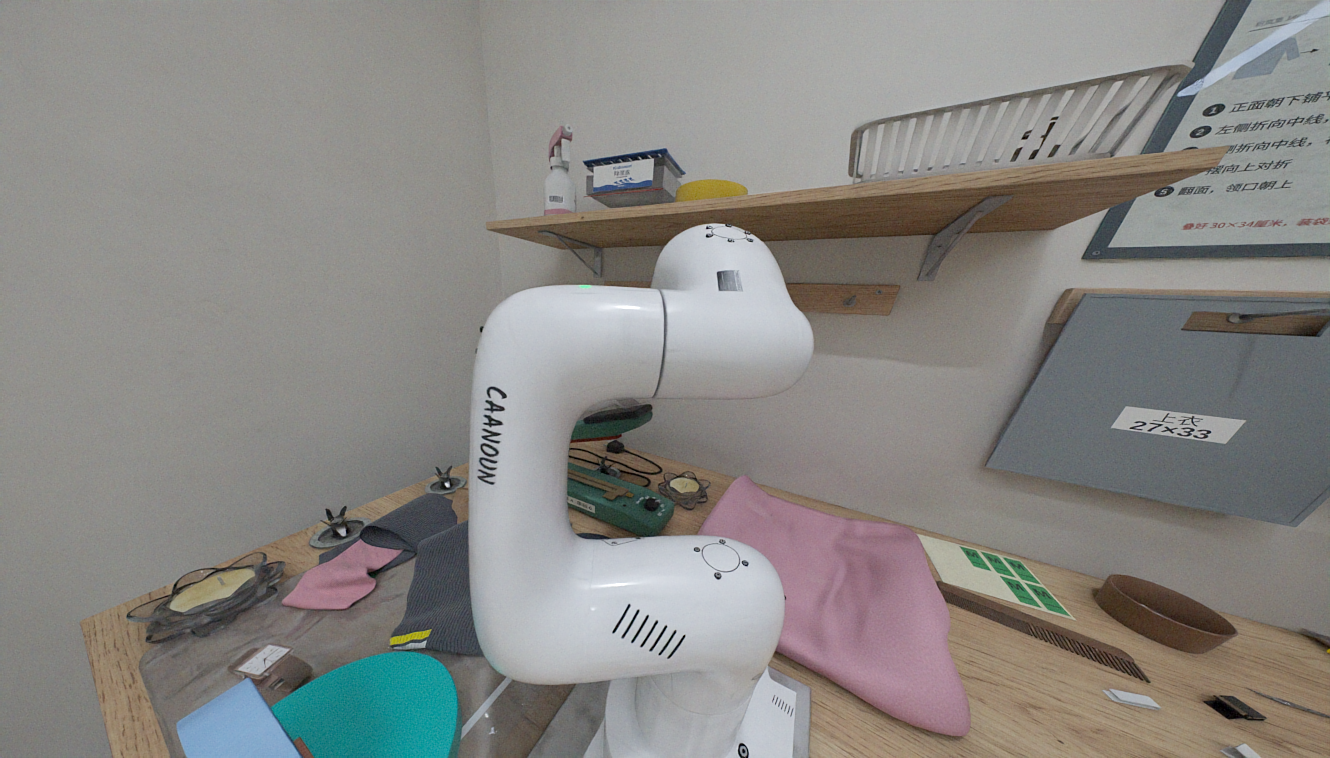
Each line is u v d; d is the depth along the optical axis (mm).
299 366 572
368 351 655
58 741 454
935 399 515
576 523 543
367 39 542
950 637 381
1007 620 404
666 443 790
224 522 540
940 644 309
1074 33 357
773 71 485
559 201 585
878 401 553
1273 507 368
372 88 563
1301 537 390
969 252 447
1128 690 335
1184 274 372
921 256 471
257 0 442
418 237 681
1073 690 332
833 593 409
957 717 279
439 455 849
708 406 706
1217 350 355
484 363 135
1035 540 511
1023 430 448
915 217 386
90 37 357
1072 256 406
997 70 389
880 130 451
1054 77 372
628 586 164
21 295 360
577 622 150
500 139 744
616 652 149
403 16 574
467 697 298
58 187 363
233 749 168
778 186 526
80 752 473
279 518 601
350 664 296
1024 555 524
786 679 318
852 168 434
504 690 305
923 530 575
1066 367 411
